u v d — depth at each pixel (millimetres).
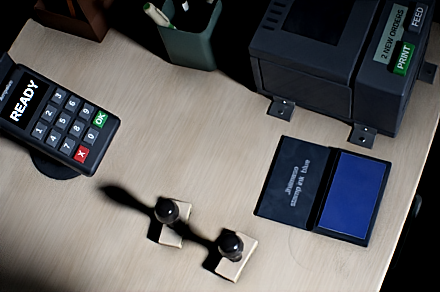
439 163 1779
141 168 868
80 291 811
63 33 975
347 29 774
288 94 848
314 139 851
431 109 846
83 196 863
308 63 763
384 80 741
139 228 835
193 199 841
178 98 902
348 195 801
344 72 751
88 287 812
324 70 757
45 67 954
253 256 801
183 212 818
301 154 841
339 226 787
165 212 760
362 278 772
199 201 839
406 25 766
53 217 856
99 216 848
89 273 819
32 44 975
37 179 882
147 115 898
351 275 775
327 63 759
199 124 882
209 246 813
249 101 886
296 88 824
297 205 815
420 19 760
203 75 911
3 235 855
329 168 829
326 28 777
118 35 958
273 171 837
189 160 863
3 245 850
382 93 745
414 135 835
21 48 975
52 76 946
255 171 845
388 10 778
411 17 763
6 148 908
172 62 915
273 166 841
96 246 832
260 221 818
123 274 813
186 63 904
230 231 818
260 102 883
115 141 889
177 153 869
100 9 922
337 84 773
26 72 800
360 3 786
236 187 840
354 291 767
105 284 811
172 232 810
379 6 793
